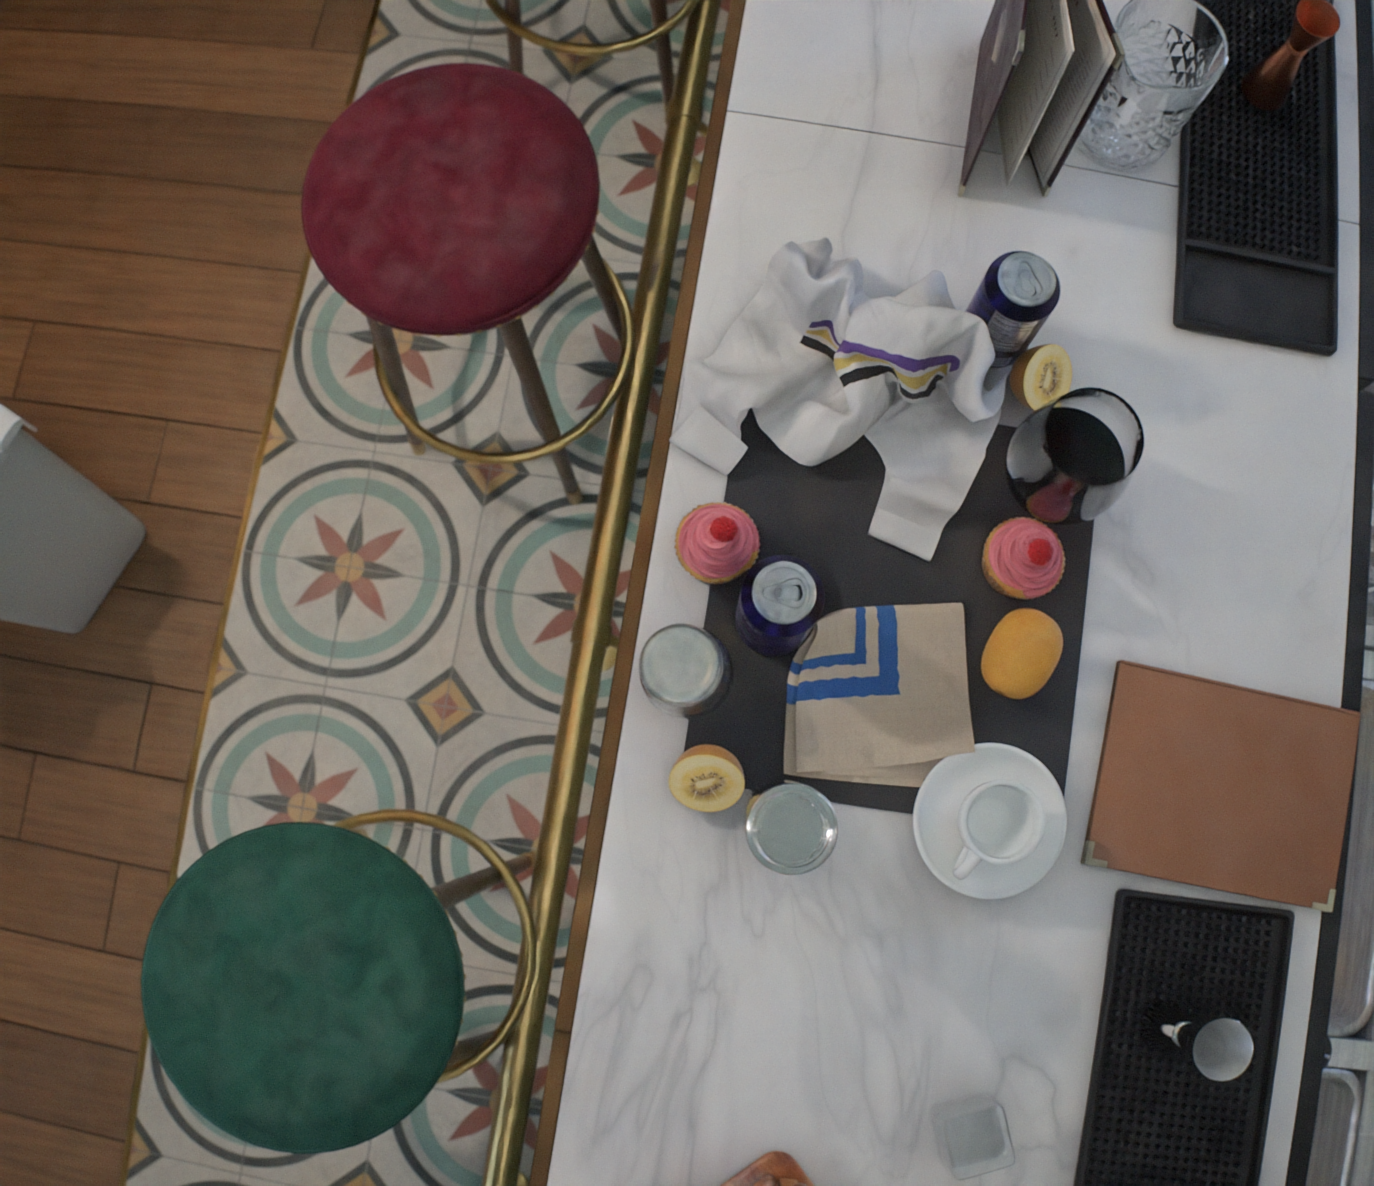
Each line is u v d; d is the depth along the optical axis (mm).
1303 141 1098
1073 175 1103
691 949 989
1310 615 1034
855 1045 976
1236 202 1096
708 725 1016
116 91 2275
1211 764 1001
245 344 2184
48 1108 1957
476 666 2085
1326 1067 1209
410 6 2301
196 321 2192
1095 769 1012
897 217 1095
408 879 1301
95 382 2173
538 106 1435
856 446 1056
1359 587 1039
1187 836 992
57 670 2084
